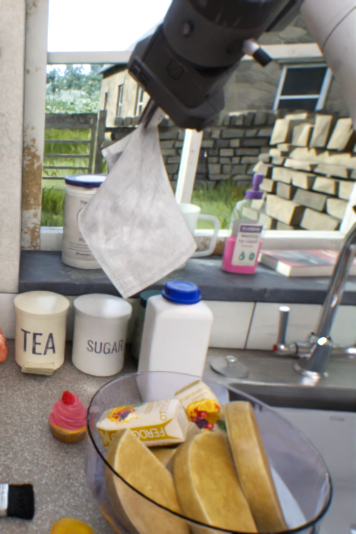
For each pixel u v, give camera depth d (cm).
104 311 81.3
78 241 96.0
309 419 80.5
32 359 84.9
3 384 82.0
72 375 84.9
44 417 73.4
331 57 30.7
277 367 88.0
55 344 84.2
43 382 82.7
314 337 83.4
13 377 84.2
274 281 91.4
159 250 57.2
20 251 110.7
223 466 47.6
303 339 92.4
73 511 56.7
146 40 49.0
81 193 92.0
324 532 58.4
